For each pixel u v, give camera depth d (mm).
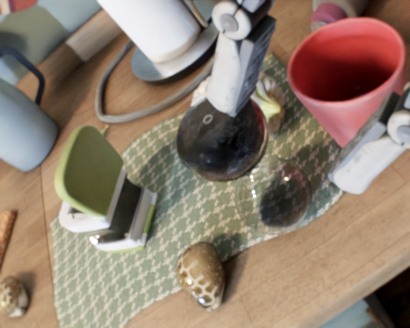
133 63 706
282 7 619
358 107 350
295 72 406
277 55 570
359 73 442
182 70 631
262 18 126
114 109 699
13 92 676
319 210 423
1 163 819
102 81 750
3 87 662
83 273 543
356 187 142
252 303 410
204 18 643
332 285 379
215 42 632
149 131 619
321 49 421
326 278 385
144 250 511
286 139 489
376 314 480
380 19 511
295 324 378
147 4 579
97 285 520
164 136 597
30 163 722
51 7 769
